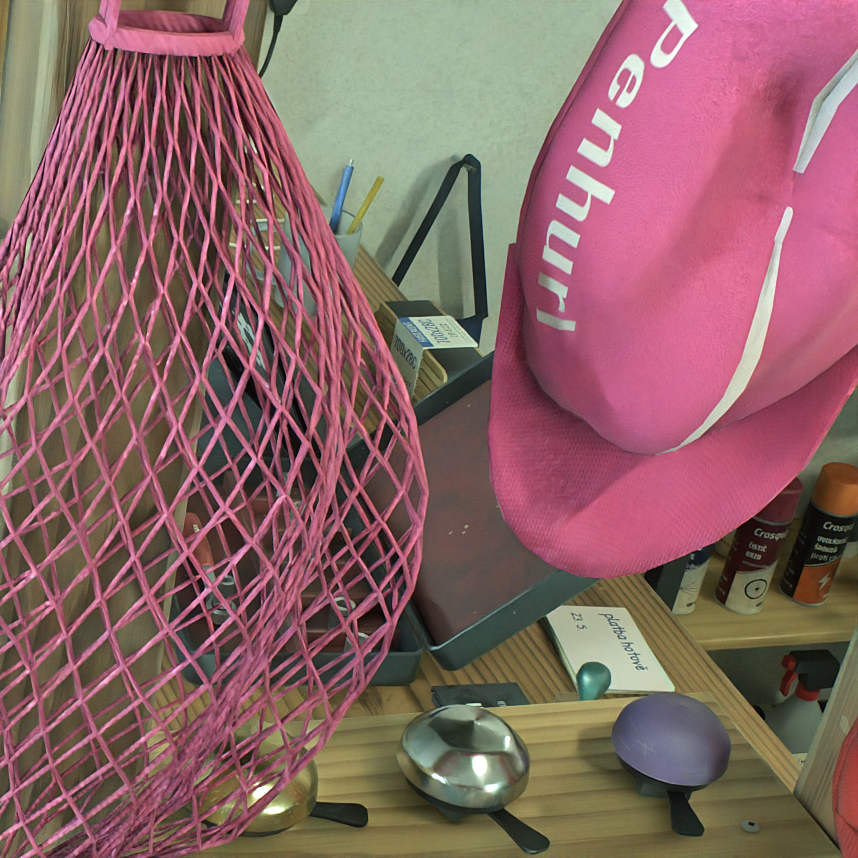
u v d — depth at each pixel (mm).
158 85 506
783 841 782
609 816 784
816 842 783
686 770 774
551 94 2604
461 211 2669
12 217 561
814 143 553
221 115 543
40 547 607
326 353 536
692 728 777
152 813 610
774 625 2823
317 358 570
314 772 745
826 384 630
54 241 539
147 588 548
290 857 746
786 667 2969
